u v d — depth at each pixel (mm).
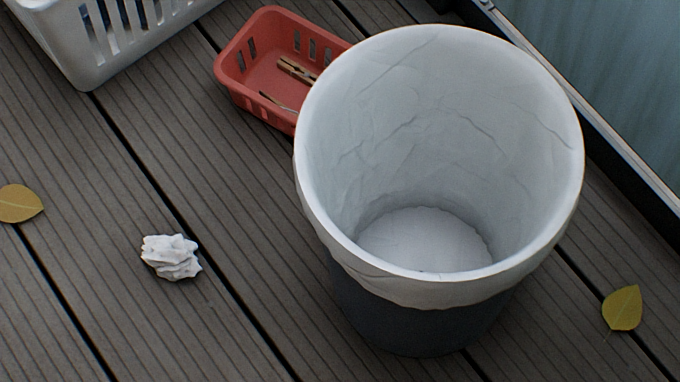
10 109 1114
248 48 1099
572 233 1044
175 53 1145
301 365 984
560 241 1040
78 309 1010
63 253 1037
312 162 801
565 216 754
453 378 977
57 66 1131
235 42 1072
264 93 1104
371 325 930
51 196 1066
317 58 1114
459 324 874
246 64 1113
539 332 997
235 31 1157
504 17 1165
